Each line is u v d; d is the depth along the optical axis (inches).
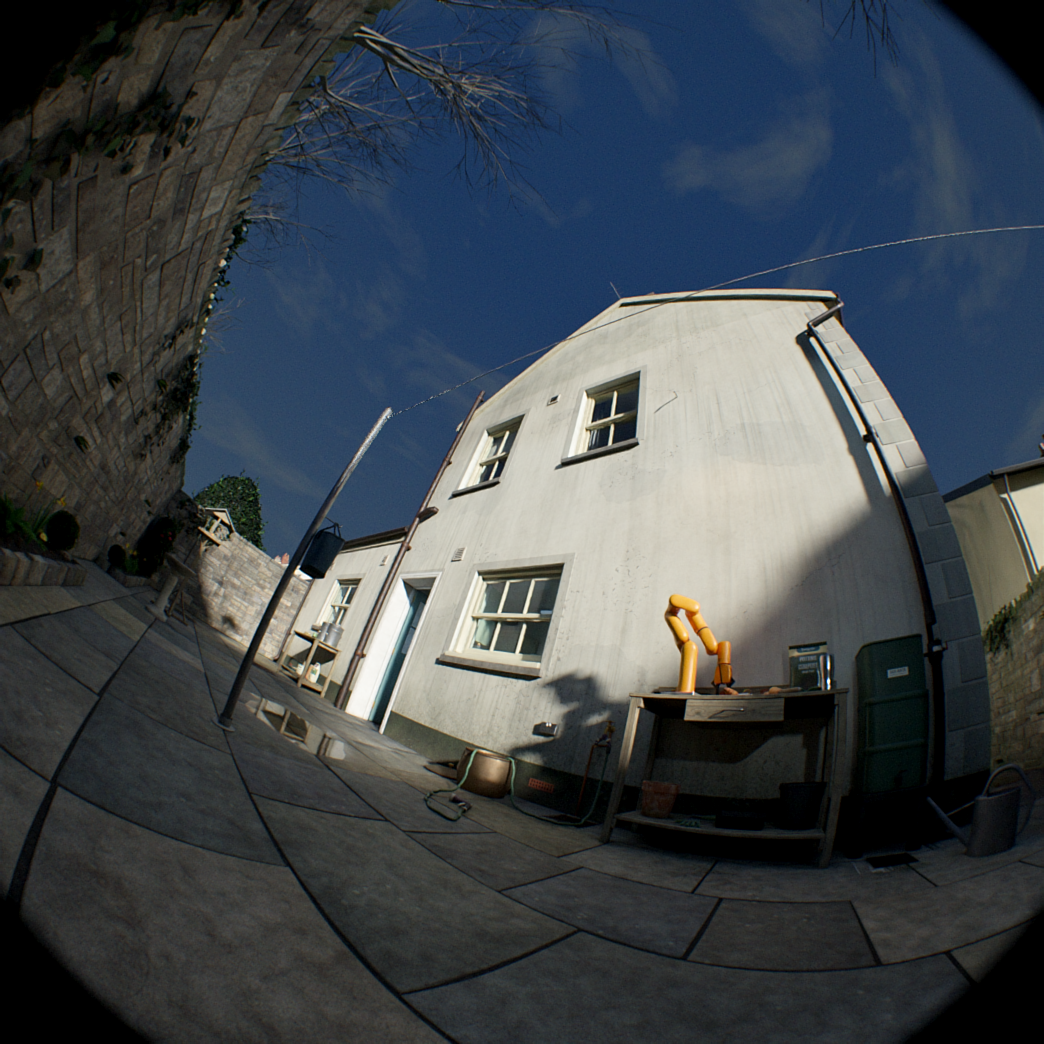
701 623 76.88
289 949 7.72
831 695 48.22
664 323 199.90
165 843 9.85
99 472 61.94
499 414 254.43
